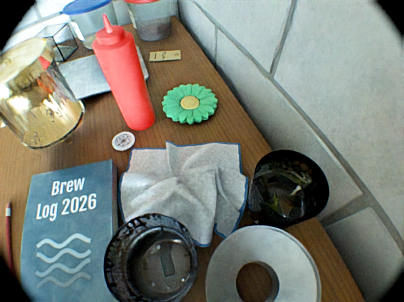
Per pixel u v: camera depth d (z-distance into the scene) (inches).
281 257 8.66
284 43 10.44
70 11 16.64
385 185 7.35
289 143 13.02
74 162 12.91
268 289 9.07
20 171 12.46
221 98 16.34
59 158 13.08
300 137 11.80
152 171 12.48
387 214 7.51
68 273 8.38
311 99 10.01
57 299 7.69
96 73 17.22
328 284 9.07
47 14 19.97
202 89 15.89
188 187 11.31
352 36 6.78
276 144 14.53
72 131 11.40
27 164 12.78
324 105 9.32
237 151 13.40
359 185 8.82
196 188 11.15
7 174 12.30
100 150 13.46
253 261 9.23
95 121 14.93
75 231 9.48
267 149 13.57
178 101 15.36
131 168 12.61
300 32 9.13
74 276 8.33
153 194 11.10
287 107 12.08
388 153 6.90
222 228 10.64
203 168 11.54
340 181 9.76
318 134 10.50
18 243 9.84
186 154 13.23
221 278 8.12
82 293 7.96
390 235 7.64
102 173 11.32
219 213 10.93
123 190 11.48
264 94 13.99
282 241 8.69
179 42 21.37
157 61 19.30
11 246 9.68
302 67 9.85
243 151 13.47
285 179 9.08
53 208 10.09
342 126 8.69
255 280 9.31
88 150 13.45
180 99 15.56
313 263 7.77
